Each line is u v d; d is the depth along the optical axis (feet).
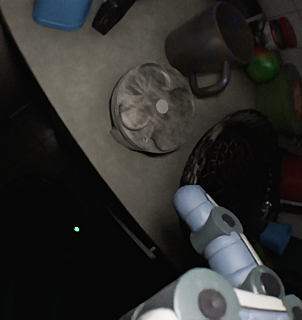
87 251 3.671
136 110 0.548
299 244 1.649
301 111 1.139
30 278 1.620
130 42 0.643
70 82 0.557
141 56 0.677
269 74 0.840
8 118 2.459
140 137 0.566
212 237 0.199
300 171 1.096
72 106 0.575
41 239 2.429
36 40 0.466
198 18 0.524
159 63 0.564
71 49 0.536
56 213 2.529
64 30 0.503
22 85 1.689
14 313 1.009
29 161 2.888
